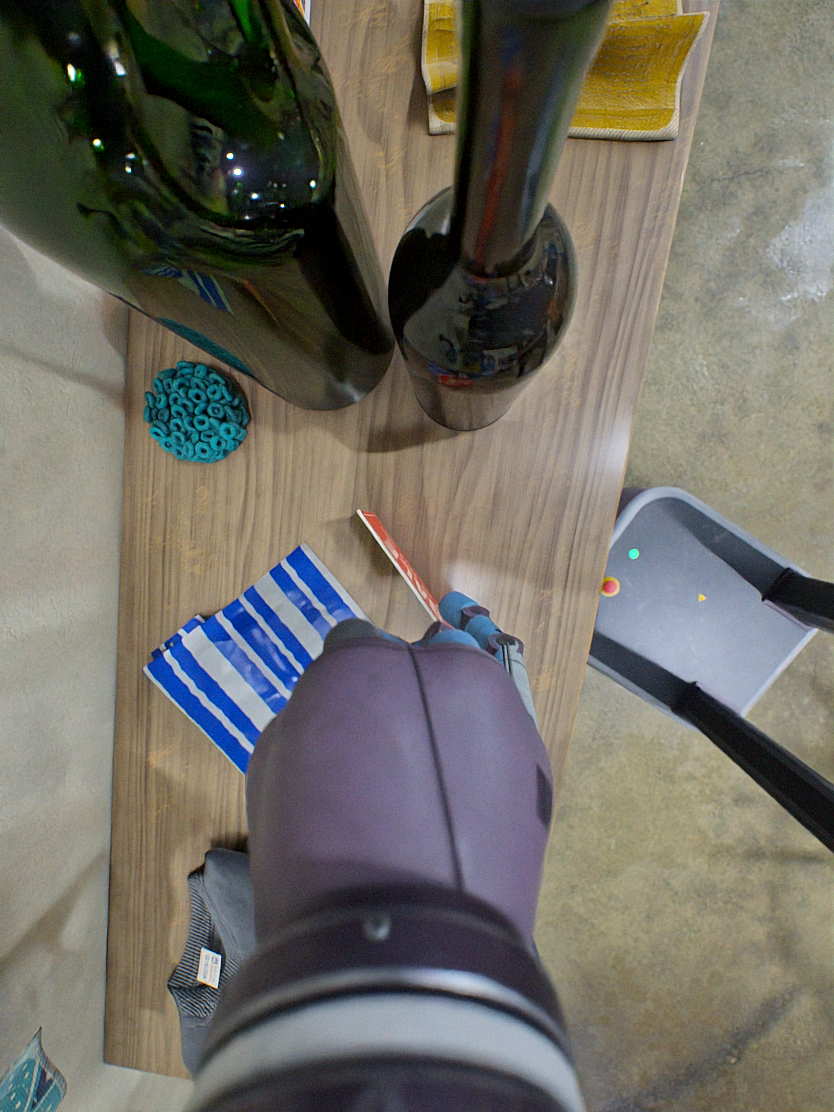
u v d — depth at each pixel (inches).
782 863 47.34
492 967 2.02
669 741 46.11
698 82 10.09
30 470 9.60
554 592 11.97
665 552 33.61
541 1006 2.03
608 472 11.44
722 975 49.69
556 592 11.96
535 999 2.04
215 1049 1.97
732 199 38.68
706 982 49.93
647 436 41.90
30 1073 7.74
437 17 9.59
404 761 2.93
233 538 12.26
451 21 9.67
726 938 49.00
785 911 48.12
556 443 11.41
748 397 40.90
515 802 3.05
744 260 39.31
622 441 11.31
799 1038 50.28
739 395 40.92
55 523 10.41
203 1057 2.00
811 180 38.13
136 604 12.71
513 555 11.89
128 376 11.79
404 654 3.84
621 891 48.91
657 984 50.33
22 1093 7.57
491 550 11.90
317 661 3.86
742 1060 51.12
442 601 8.58
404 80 10.42
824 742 45.17
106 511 11.93
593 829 48.03
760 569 33.39
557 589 11.95
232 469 11.99
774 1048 50.65
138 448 12.05
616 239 10.65
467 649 3.99
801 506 42.01
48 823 11.47
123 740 13.37
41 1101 7.74
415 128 10.56
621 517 33.67
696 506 33.03
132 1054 15.08
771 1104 51.75
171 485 12.15
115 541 12.42
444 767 2.99
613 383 11.12
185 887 13.99
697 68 10.05
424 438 11.58
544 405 11.29
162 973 14.52
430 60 10.03
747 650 34.32
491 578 12.01
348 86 10.51
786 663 34.33
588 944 50.10
